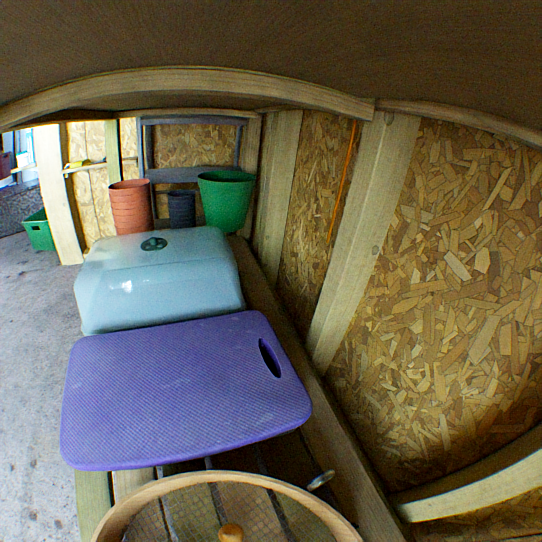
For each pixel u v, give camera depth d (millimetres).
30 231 922
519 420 155
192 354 366
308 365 475
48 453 309
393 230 367
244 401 313
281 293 899
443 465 255
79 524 133
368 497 256
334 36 80
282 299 895
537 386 143
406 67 93
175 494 235
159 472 392
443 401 280
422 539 233
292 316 820
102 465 188
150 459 217
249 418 292
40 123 182
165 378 320
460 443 236
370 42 76
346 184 468
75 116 283
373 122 276
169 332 395
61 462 310
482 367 224
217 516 221
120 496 204
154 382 310
